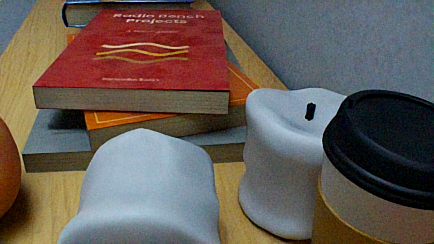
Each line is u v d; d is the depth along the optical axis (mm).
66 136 284
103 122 266
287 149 201
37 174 269
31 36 527
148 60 313
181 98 273
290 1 424
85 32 372
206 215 166
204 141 287
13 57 458
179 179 171
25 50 479
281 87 414
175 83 277
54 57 461
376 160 125
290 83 445
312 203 215
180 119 282
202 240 149
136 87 270
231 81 330
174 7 468
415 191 120
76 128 294
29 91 381
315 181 206
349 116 140
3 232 219
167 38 361
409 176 119
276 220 225
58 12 638
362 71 307
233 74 343
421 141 134
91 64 303
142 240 144
